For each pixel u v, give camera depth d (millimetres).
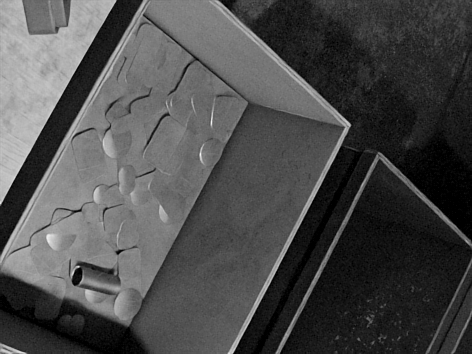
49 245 1208
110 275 1271
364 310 1702
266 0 1898
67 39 637
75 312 1275
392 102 2297
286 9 1946
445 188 2583
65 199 1214
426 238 1683
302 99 1226
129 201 1293
